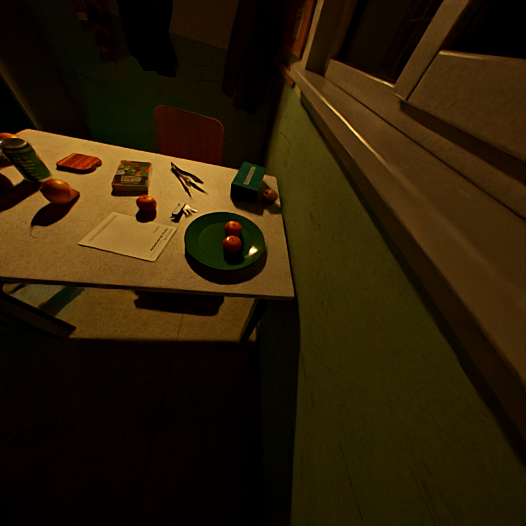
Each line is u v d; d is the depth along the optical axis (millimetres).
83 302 1065
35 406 783
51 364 875
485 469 151
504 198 200
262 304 659
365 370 282
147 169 714
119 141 1744
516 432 137
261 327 1037
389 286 256
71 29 1211
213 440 833
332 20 644
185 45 1279
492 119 200
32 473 681
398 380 230
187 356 1010
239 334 1139
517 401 138
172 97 1499
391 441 231
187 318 1132
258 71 1311
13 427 737
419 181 192
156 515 682
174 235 573
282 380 627
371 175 232
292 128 826
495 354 152
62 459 715
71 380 855
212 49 1298
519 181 190
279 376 661
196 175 802
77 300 1065
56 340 933
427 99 273
